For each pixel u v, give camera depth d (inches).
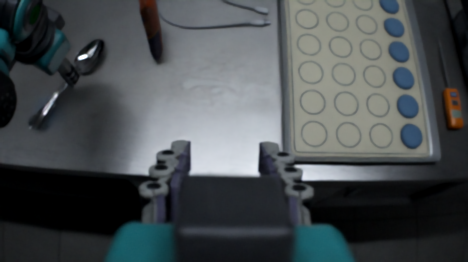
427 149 25.90
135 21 28.84
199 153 25.54
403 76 27.45
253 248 3.73
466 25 26.88
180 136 25.89
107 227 57.44
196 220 3.81
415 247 57.38
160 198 7.21
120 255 4.45
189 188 4.52
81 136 25.65
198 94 26.94
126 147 25.51
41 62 16.93
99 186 52.56
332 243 4.83
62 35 17.37
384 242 57.73
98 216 57.95
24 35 13.64
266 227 3.74
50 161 24.96
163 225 5.22
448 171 25.53
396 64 28.15
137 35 28.42
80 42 28.13
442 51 28.35
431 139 26.17
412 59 28.38
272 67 27.82
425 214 59.31
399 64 28.16
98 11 29.12
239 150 25.69
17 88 26.72
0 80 11.30
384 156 25.65
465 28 27.16
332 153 25.63
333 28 28.98
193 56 27.93
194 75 27.42
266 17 29.27
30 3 12.89
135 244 4.71
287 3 29.60
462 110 27.25
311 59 27.97
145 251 4.58
